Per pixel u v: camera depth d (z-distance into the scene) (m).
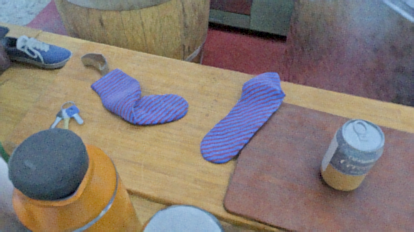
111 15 1.330
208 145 0.618
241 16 2.068
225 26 2.241
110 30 1.379
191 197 0.566
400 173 0.573
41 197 0.284
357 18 1.026
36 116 0.674
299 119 0.645
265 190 0.559
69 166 0.285
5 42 0.787
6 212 0.381
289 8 1.932
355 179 0.514
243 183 0.567
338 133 0.496
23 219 0.305
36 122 0.665
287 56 1.523
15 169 0.284
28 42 0.763
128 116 0.647
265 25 2.065
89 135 0.645
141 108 0.671
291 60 1.490
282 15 1.979
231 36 2.197
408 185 0.560
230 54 2.095
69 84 0.725
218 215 0.549
